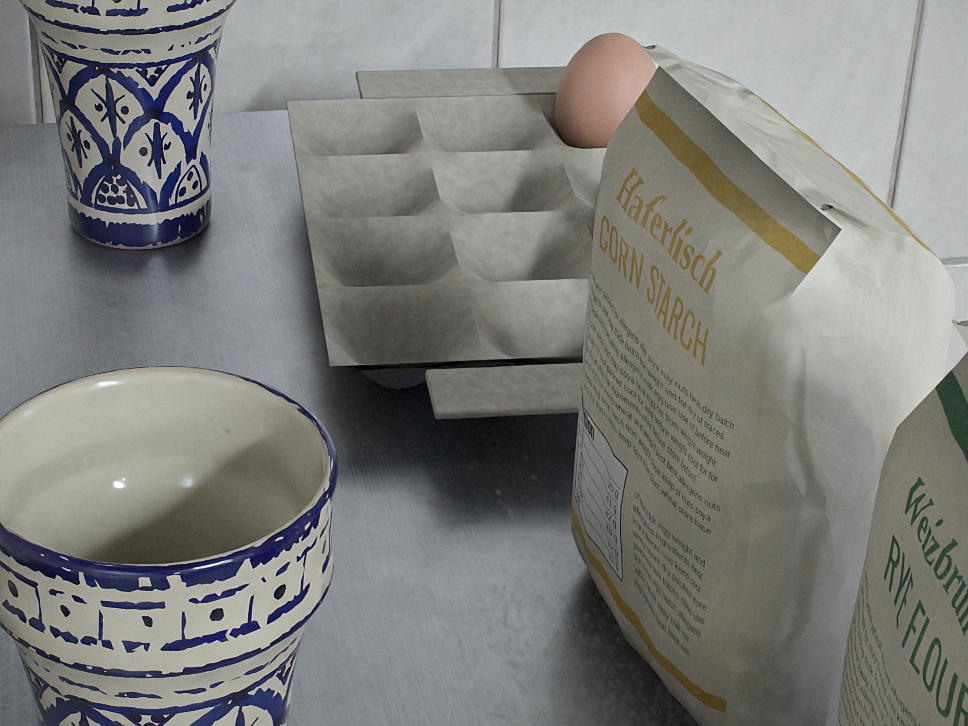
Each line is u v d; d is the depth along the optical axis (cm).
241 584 45.2
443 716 58.7
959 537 42.4
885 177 106.7
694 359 52.7
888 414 52.6
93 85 76.1
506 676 60.3
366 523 66.1
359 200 81.8
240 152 87.3
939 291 51.6
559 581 64.0
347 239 77.5
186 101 77.5
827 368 51.4
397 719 58.5
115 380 50.4
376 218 77.9
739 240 51.7
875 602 45.9
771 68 102.1
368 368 70.5
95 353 73.8
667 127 55.7
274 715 49.4
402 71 89.0
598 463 59.4
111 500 51.5
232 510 51.6
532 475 68.7
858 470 52.8
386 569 64.2
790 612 54.3
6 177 84.6
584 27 98.9
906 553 44.2
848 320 51.2
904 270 51.0
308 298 77.6
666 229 53.8
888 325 51.7
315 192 80.7
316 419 49.0
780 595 53.9
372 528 65.9
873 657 45.7
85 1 73.7
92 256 79.5
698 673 56.3
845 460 52.6
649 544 56.9
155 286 77.9
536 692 59.7
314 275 74.6
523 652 61.2
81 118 77.3
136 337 74.8
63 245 80.2
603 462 59.0
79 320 75.6
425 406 71.8
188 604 44.8
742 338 51.0
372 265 77.6
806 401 51.5
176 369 50.6
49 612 45.3
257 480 51.3
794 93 103.1
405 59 97.8
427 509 66.9
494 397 68.1
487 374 69.3
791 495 52.4
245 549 44.8
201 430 51.2
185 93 77.2
